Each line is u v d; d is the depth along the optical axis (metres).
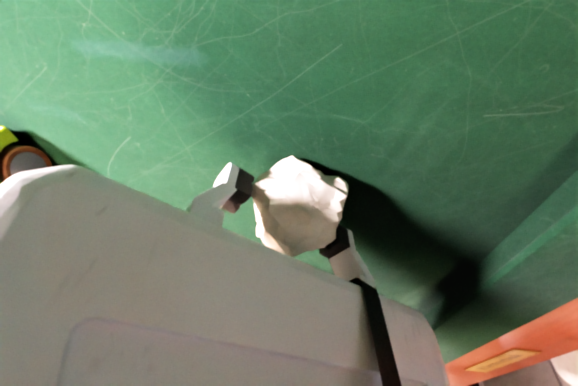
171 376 0.064
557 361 0.382
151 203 0.083
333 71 0.120
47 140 0.166
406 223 0.193
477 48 0.108
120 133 0.157
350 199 0.180
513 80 0.116
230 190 0.121
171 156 0.166
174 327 0.068
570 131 0.131
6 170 0.152
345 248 0.164
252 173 0.171
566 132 0.131
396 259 0.230
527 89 0.118
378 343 0.111
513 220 0.181
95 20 0.113
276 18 0.107
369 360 0.108
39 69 0.132
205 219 0.102
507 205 0.171
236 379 0.074
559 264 0.144
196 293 0.077
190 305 0.074
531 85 0.117
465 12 0.100
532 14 0.099
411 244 0.212
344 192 0.144
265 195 0.136
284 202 0.132
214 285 0.082
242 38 0.113
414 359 0.129
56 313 0.055
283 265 0.105
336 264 0.168
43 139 0.166
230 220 0.210
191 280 0.078
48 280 0.057
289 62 0.119
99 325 0.061
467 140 0.139
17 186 0.062
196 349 0.071
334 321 0.107
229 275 0.087
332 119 0.138
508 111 0.126
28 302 0.053
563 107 0.122
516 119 0.129
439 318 0.243
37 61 0.129
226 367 0.074
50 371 0.051
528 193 0.162
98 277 0.064
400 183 0.166
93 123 0.153
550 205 0.152
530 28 0.102
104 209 0.073
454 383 0.387
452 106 0.127
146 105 0.141
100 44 0.120
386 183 0.167
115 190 0.078
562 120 0.127
